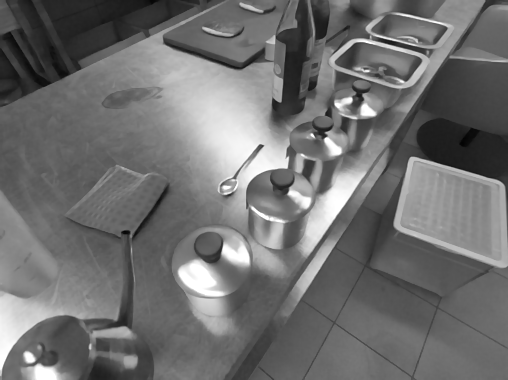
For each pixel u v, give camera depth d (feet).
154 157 1.731
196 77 2.285
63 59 5.168
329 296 3.945
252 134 1.840
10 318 1.169
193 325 1.135
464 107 4.241
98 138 1.852
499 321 3.696
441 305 3.836
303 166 1.413
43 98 2.152
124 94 2.156
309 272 3.481
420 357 3.469
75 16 6.920
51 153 1.775
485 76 3.853
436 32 2.346
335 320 3.755
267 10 2.886
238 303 1.117
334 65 1.934
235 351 1.075
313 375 3.381
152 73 2.339
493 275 4.072
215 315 1.133
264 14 2.884
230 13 2.920
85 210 1.469
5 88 6.037
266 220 1.163
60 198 1.552
